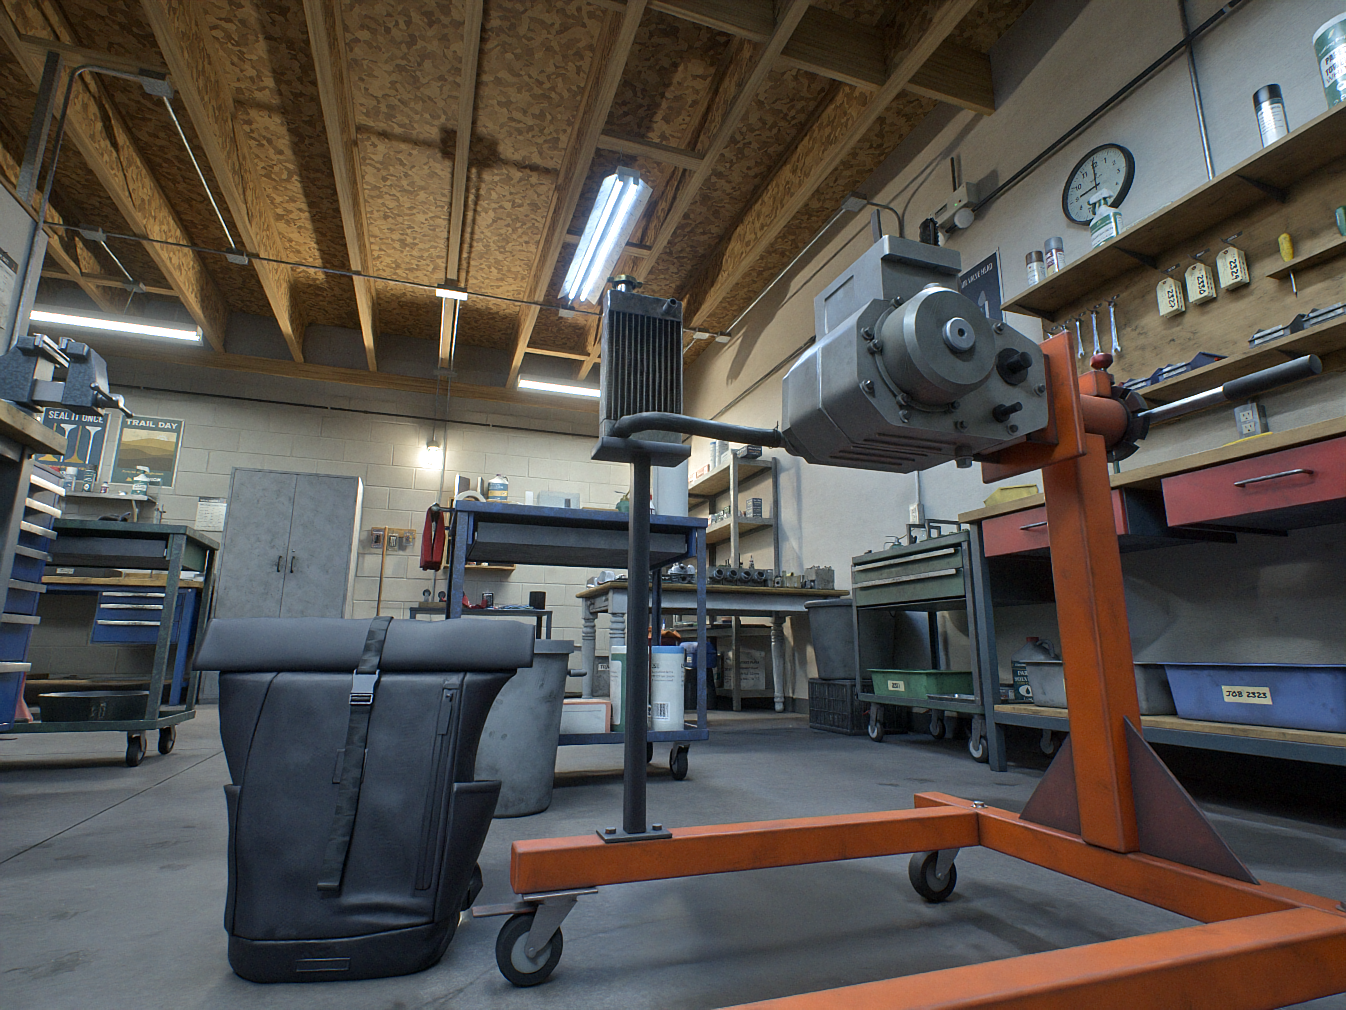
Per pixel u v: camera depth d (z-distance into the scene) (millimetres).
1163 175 2551
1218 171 2367
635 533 990
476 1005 789
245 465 5967
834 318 930
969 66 3368
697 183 3838
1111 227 2523
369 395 6424
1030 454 954
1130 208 2666
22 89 3741
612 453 1006
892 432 822
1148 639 2471
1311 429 1572
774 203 4287
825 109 3772
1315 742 1547
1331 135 1915
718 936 985
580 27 3350
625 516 2224
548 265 4661
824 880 1231
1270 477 1620
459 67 3584
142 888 1169
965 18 3291
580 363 6643
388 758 925
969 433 830
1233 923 628
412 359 6619
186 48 3180
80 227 4222
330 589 5563
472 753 990
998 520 2435
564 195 4246
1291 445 1616
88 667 5335
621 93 3744
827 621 3597
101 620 4914
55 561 2626
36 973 861
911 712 3617
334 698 947
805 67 3123
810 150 3898
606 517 2203
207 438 5912
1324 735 1537
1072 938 985
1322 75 1925
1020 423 861
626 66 3572
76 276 4833
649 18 3300
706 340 6699
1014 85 3279
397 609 6142
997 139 3356
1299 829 1613
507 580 6506
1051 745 2677
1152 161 2596
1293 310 2083
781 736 3359
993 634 2480
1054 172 3019
